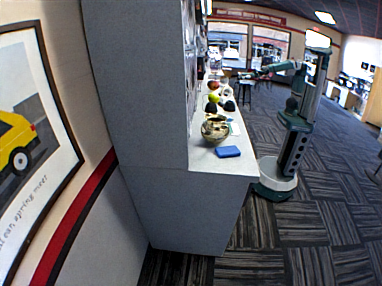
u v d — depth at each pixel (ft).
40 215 1.100
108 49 1.323
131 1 0.939
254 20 15.261
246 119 10.284
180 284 3.821
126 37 1.227
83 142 1.678
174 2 0.939
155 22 1.103
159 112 1.811
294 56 17.373
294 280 3.462
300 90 3.337
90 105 1.677
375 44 5.896
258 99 13.769
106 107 1.839
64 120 1.271
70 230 1.553
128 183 2.769
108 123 2.002
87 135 1.728
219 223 3.151
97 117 1.855
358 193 5.183
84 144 1.701
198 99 4.570
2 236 0.733
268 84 19.760
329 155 7.305
